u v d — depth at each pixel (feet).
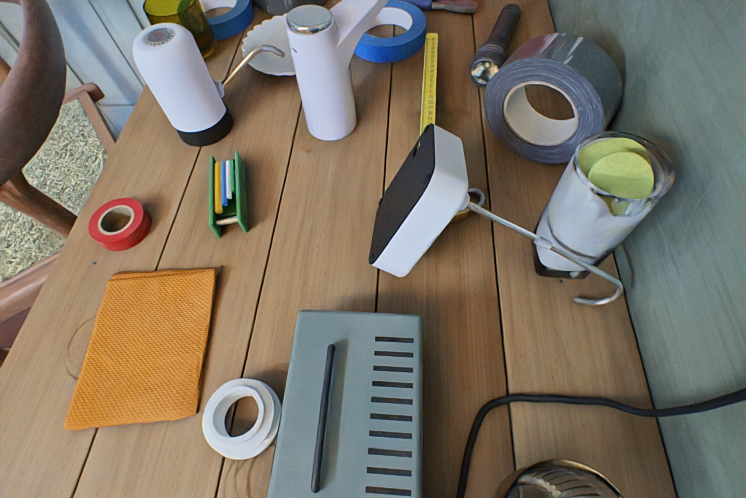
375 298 1.386
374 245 1.308
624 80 1.398
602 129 1.357
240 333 1.350
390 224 1.229
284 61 1.997
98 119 3.641
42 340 1.378
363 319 1.150
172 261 1.504
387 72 1.967
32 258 2.936
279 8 2.195
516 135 1.595
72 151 3.456
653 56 1.237
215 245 1.528
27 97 2.040
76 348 1.357
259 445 1.157
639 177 1.008
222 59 2.092
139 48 1.449
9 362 1.346
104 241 1.491
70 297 1.454
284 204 1.605
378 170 1.665
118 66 4.737
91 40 4.467
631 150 1.053
